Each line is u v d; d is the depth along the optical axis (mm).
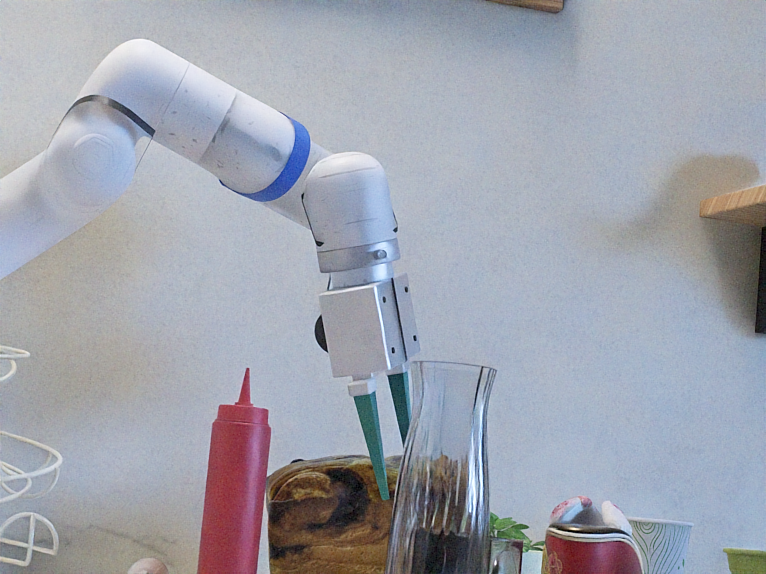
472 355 2176
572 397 2211
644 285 2252
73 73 2053
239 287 2094
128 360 2048
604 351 2229
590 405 2218
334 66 2149
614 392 2229
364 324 1864
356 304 1863
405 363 1983
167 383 2060
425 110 2180
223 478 1788
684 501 2247
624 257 2246
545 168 2222
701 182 2286
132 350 2051
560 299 2216
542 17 2236
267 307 2102
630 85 2266
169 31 2090
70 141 1819
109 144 1823
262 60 2122
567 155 2233
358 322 1865
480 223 2191
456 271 2177
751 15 2326
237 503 1784
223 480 1787
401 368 1976
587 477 2210
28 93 2036
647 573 2089
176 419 2060
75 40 2056
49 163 1834
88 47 2060
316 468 1899
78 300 2036
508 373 2188
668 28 2288
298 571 1883
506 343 2190
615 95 2259
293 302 2112
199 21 2102
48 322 2024
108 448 2034
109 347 2043
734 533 2265
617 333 2236
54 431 2018
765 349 2297
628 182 2255
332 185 1879
